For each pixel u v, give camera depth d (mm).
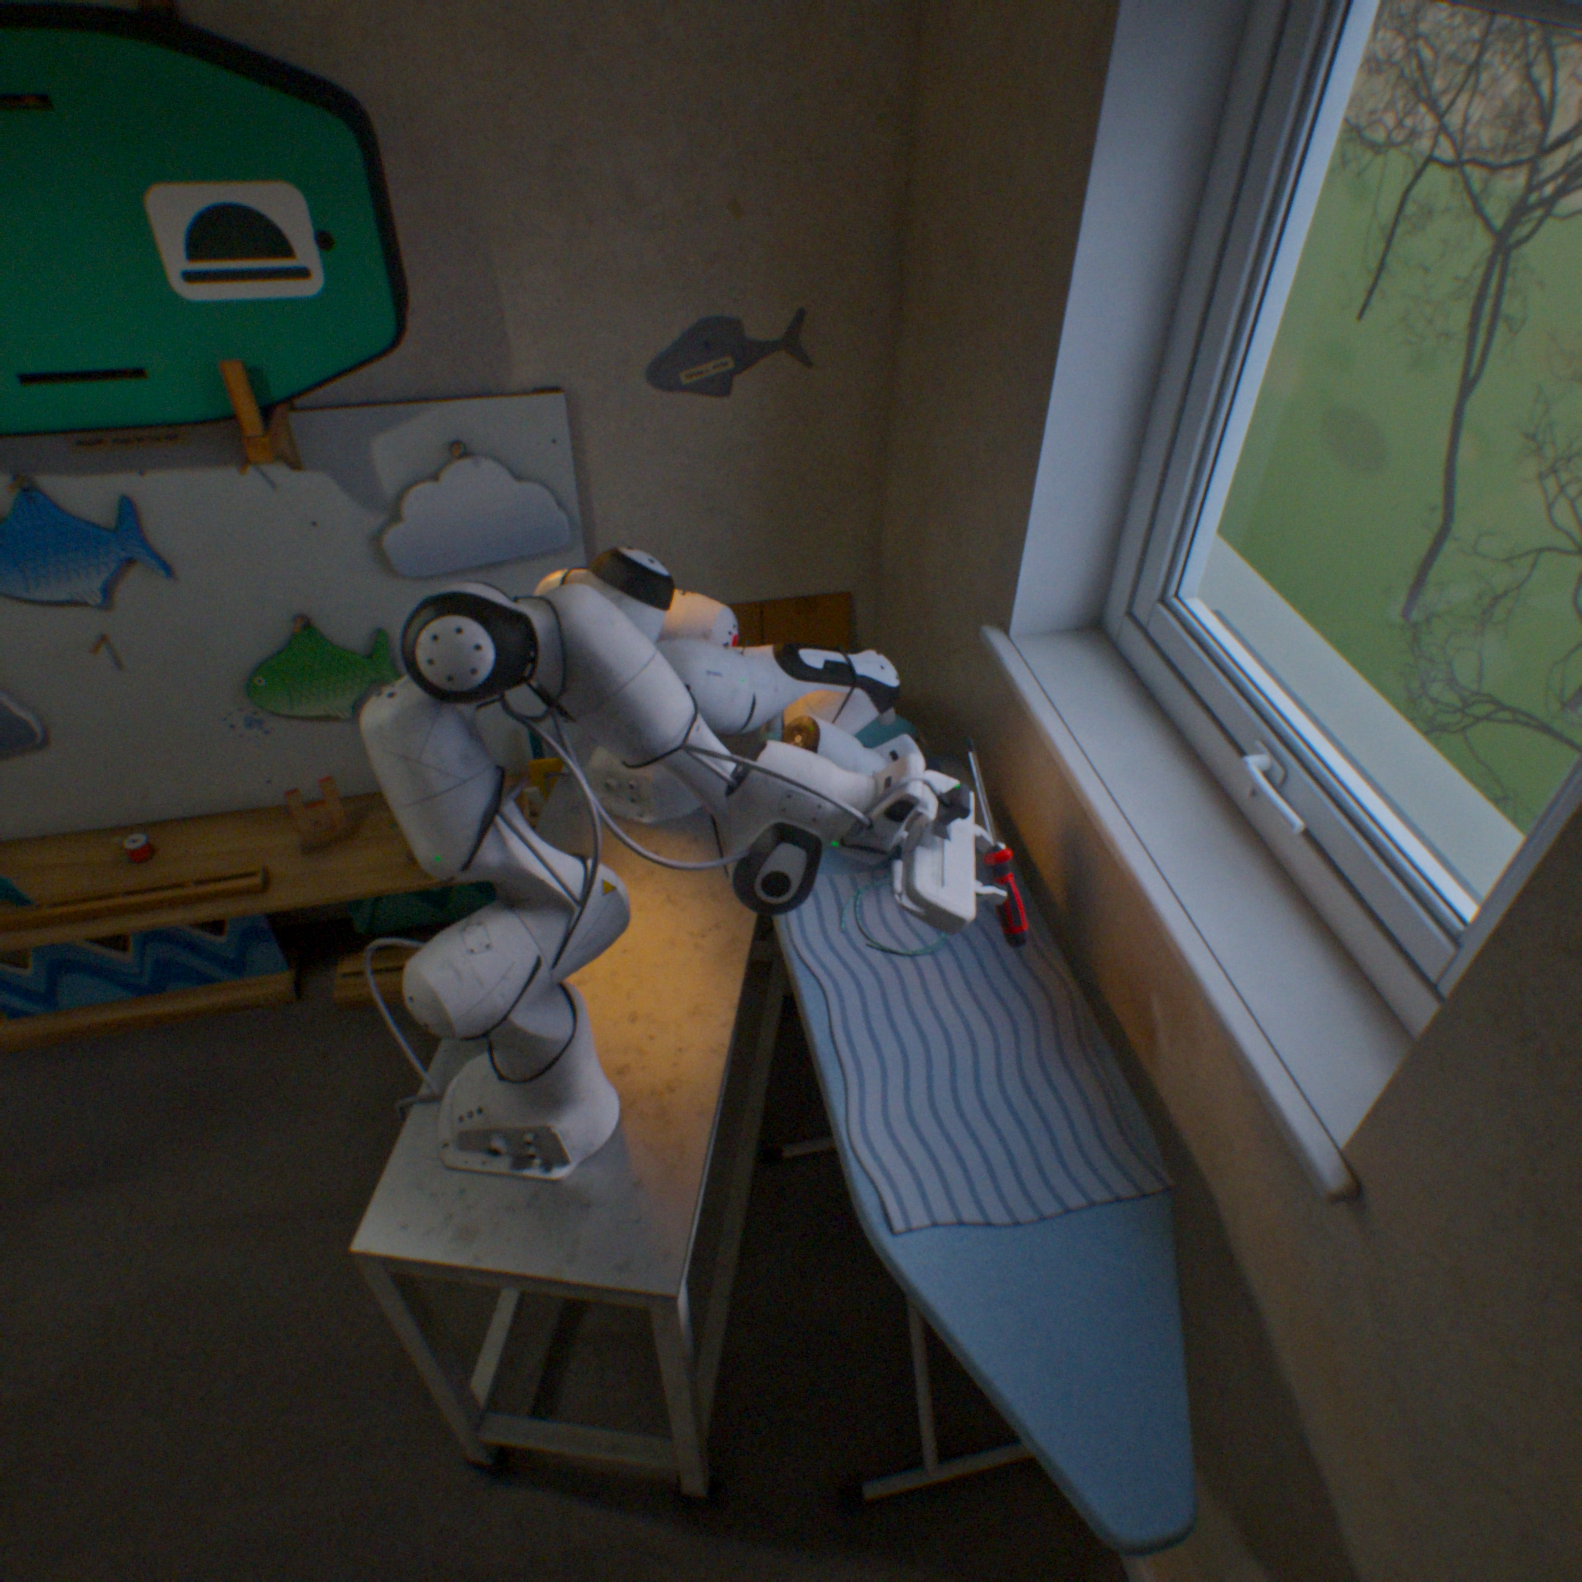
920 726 2229
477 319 1851
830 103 1757
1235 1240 1277
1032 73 1371
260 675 2137
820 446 2153
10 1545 1709
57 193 1463
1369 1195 1024
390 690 1045
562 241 1802
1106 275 1351
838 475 2204
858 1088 1347
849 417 2126
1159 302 1391
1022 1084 1357
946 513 1903
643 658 1068
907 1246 1202
